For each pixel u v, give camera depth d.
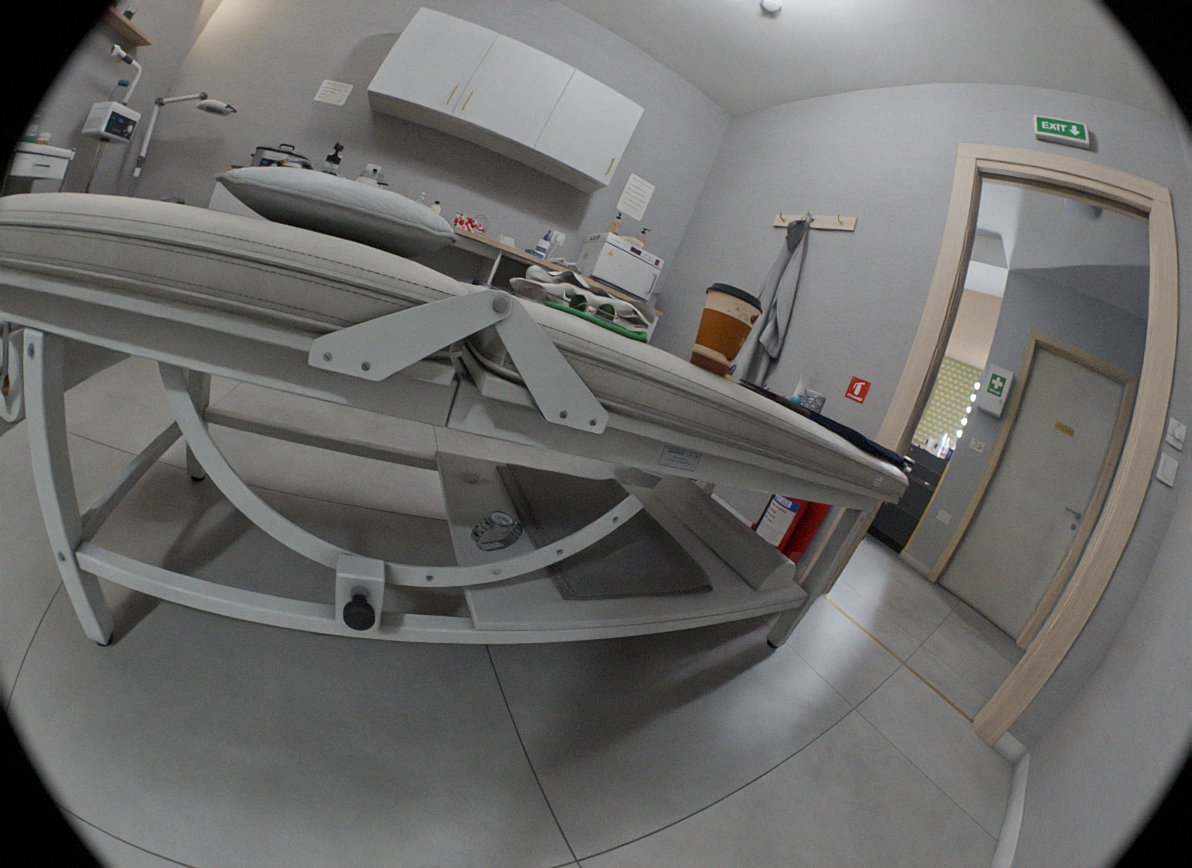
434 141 1.809
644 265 2.368
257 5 0.722
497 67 1.512
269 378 0.279
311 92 1.302
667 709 0.713
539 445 0.435
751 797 0.525
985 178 1.026
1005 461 2.093
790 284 1.786
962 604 2.095
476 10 1.456
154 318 0.194
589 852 0.371
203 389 0.599
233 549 0.573
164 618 0.343
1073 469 1.571
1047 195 1.085
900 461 0.923
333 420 1.303
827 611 1.389
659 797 0.499
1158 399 0.401
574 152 1.920
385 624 0.442
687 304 2.595
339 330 0.249
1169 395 0.357
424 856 0.285
